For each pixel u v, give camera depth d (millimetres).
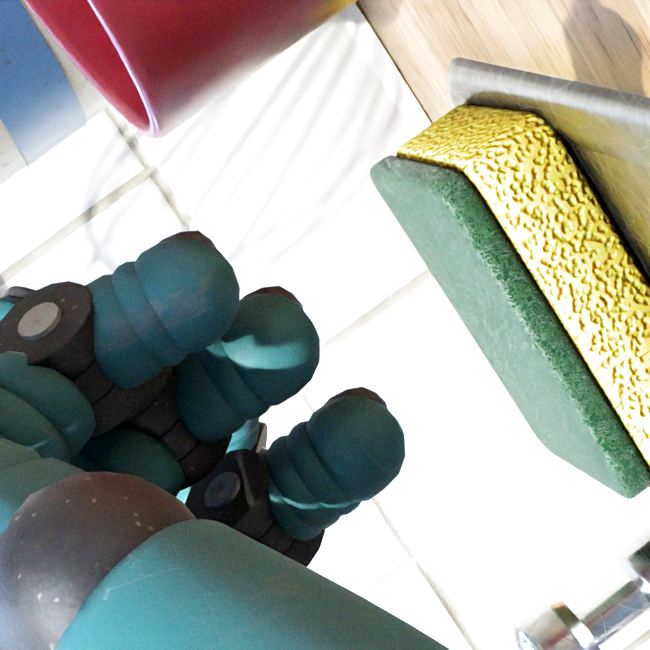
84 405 183
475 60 438
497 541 574
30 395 180
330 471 198
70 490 140
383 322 540
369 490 200
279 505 201
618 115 363
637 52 340
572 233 413
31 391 180
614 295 419
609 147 382
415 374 548
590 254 415
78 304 184
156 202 512
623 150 374
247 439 256
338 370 542
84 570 136
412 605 575
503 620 585
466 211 407
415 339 544
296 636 127
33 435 180
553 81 394
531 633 476
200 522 138
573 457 466
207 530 137
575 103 382
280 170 517
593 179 410
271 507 201
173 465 197
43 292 188
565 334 421
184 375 195
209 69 217
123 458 194
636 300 421
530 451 566
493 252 411
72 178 505
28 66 331
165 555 134
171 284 181
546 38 381
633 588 482
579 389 425
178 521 141
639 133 357
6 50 326
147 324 182
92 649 132
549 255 414
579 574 585
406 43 484
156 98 216
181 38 209
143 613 131
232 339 193
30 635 139
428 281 539
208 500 204
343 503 200
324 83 511
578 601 588
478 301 445
